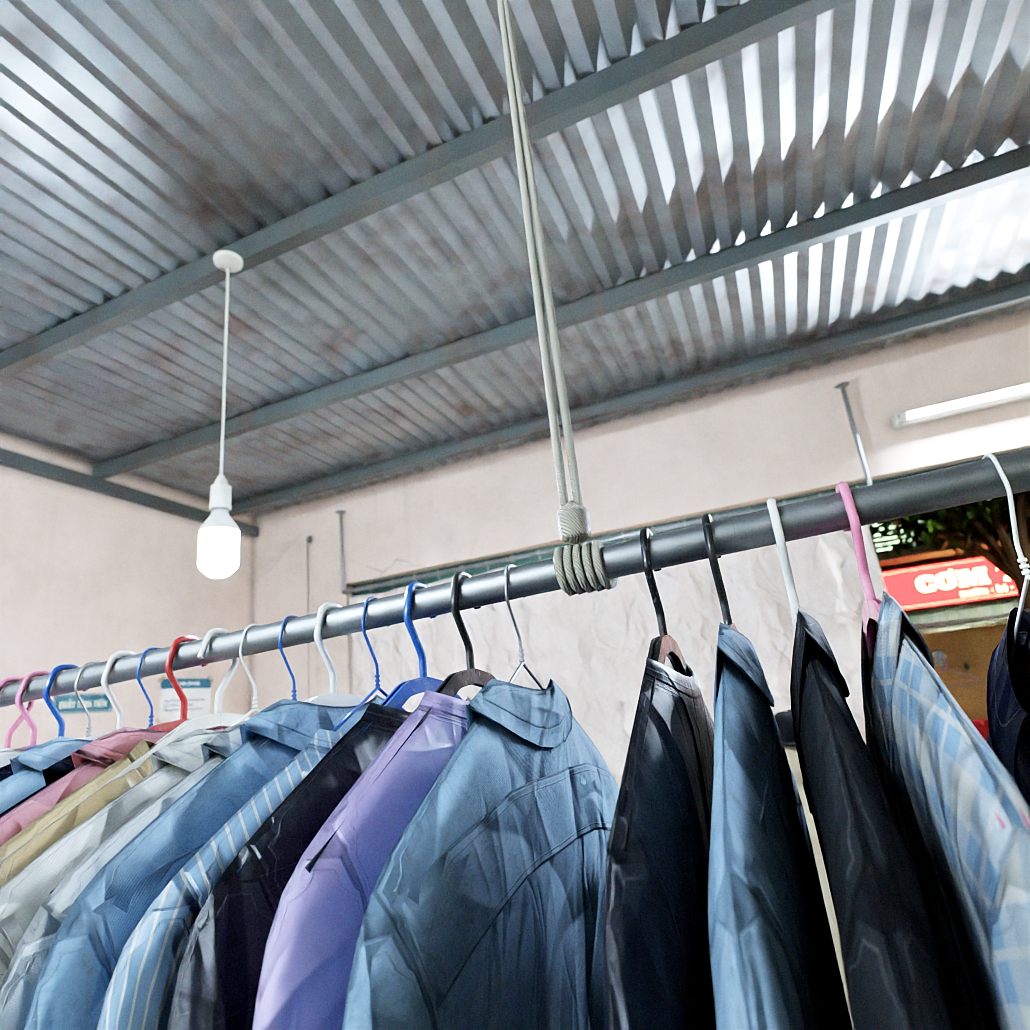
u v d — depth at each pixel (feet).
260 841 1.162
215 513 4.536
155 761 1.686
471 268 6.457
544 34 4.313
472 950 1.091
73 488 9.503
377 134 4.941
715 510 9.309
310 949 0.991
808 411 8.995
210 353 7.453
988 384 8.187
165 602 10.536
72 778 1.766
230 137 4.850
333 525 11.927
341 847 1.116
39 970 1.193
